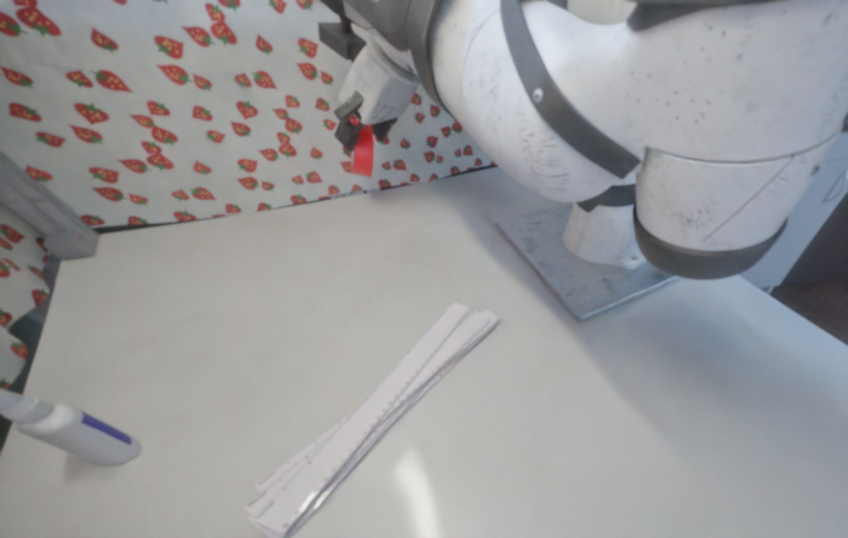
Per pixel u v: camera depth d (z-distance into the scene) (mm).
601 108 225
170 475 424
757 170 215
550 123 221
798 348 567
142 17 566
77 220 647
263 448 441
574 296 604
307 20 635
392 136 778
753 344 568
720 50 188
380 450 439
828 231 1656
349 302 595
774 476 439
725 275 280
